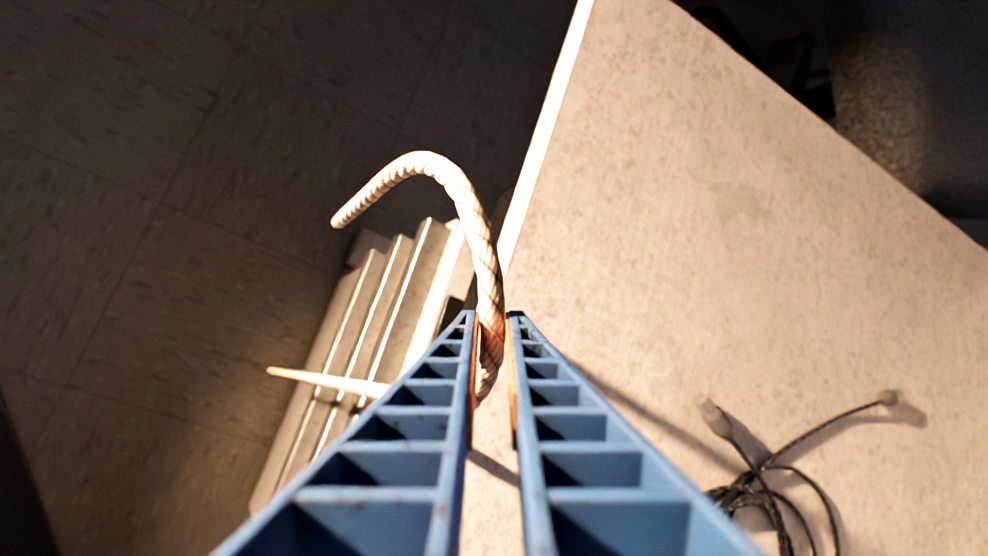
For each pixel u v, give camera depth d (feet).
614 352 1.254
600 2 1.342
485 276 0.533
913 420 1.726
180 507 2.946
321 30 3.542
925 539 1.690
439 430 0.344
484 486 1.084
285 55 3.427
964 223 6.777
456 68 3.938
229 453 3.072
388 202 3.618
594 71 1.312
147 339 2.959
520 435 0.334
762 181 1.532
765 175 1.540
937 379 1.807
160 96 3.104
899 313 1.752
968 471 1.831
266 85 3.359
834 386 1.577
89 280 2.874
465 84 3.957
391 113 3.690
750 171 1.515
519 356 0.436
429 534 0.259
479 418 1.094
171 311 3.020
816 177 1.639
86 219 2.895
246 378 3.147
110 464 2.833
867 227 1.724
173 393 2.985
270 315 3.236
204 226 3.133
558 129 1.249
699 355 1.365
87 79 2.961
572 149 1.261
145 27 3.107
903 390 1.719
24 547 2.623
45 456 2.723
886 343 1.706
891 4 3.171
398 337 1.772
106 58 3.009
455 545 0.261
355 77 3.608
